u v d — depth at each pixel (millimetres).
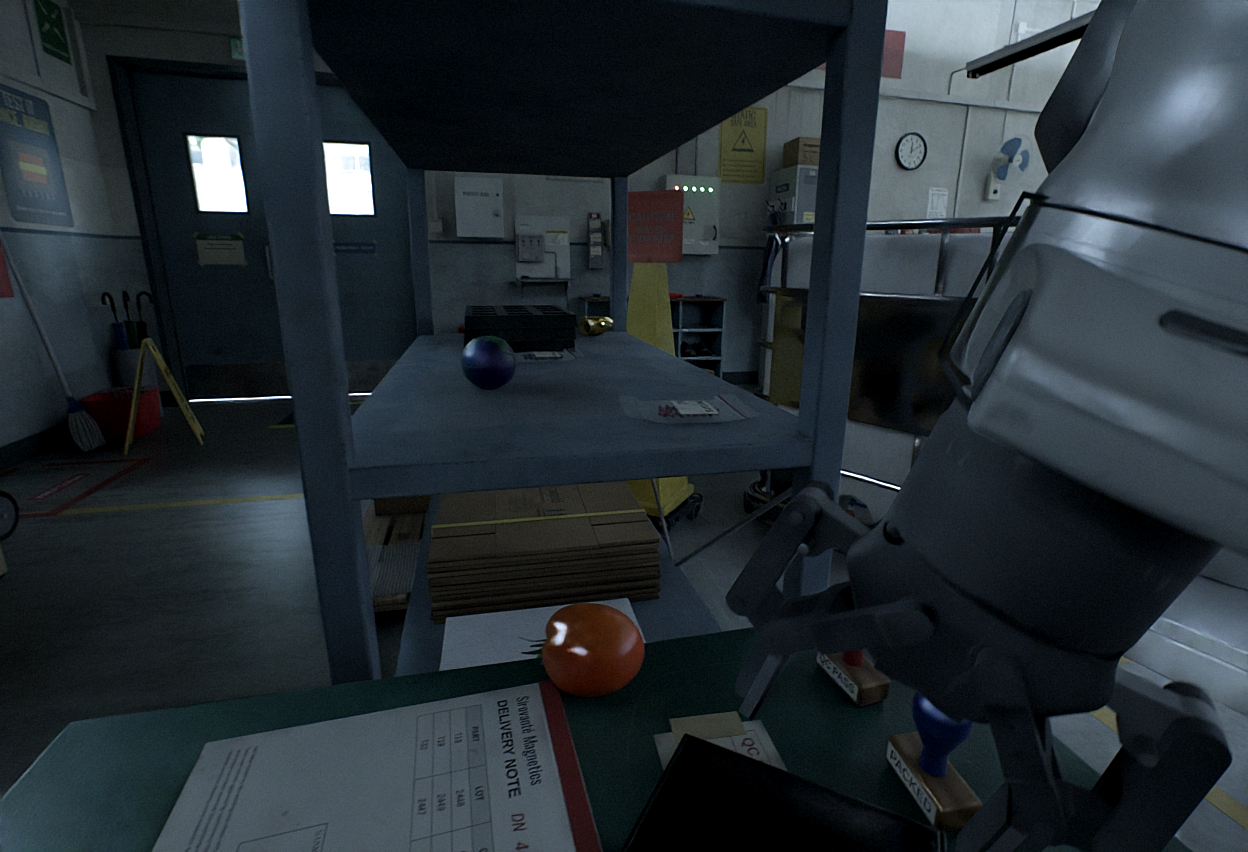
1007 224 155
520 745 349
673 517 2303
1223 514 89
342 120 4205
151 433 3607
